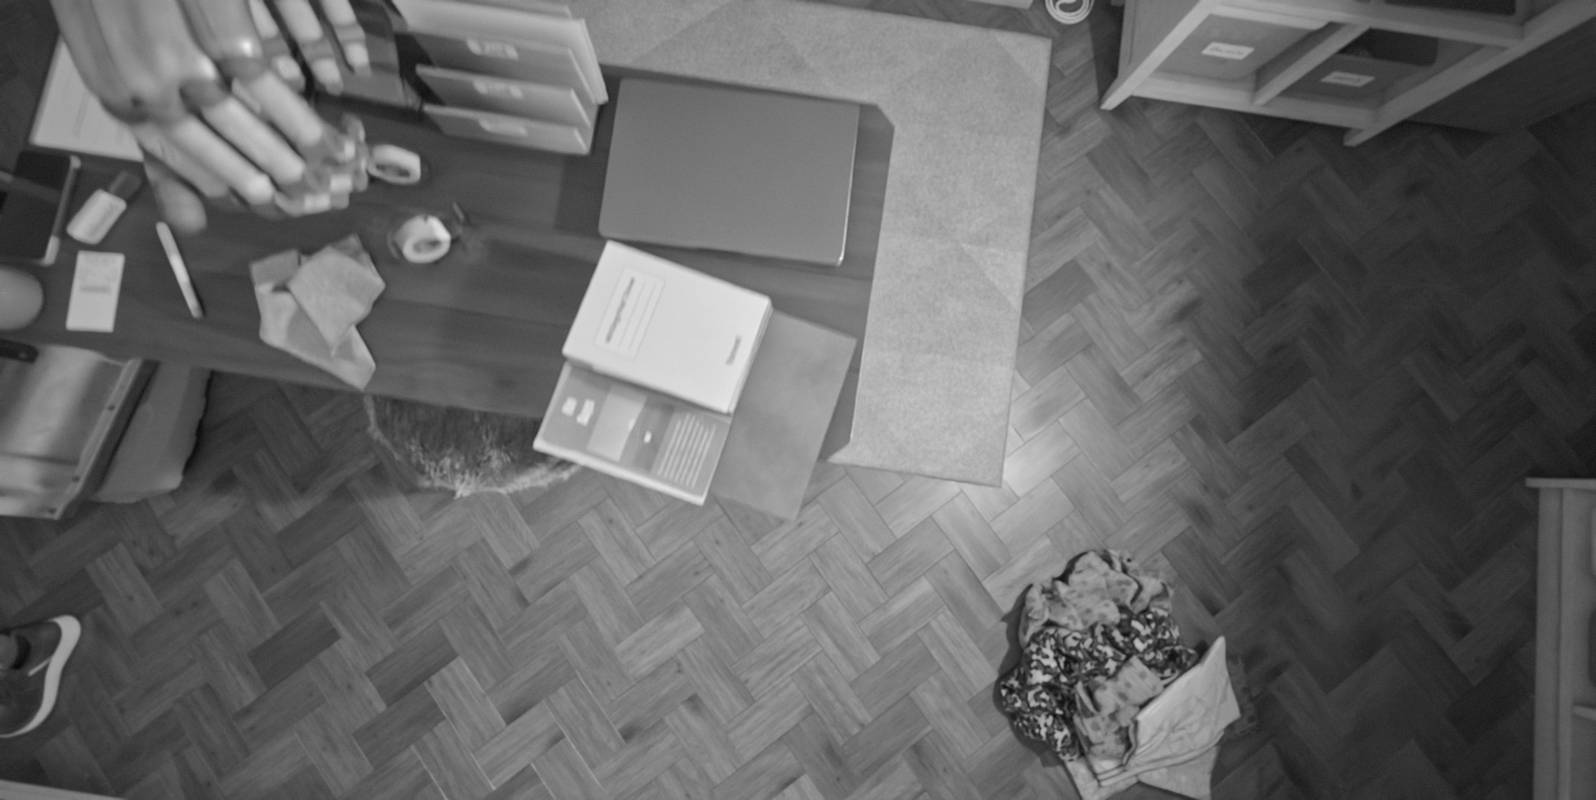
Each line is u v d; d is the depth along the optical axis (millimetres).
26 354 1176
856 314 711
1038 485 1517
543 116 708
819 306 712
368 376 694
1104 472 1523
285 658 1451
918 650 1472
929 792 1438
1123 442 1531
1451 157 1623
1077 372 1549
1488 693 1479
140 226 711
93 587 1463
